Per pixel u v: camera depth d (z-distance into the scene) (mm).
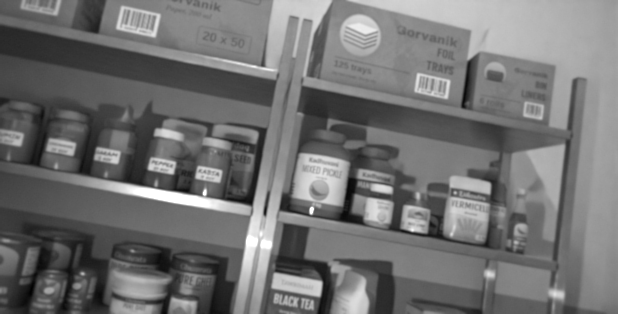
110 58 1525
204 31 1456
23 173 1322
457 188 1538
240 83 1542
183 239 1783
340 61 1482
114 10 1427
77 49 1486
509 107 1530
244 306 1340
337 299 1468
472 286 1870
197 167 1425
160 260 1767
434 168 1906
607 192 1967
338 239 1839
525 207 1926
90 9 1508
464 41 1550
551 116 1979
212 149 1655
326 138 1501
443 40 1539
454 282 1865
